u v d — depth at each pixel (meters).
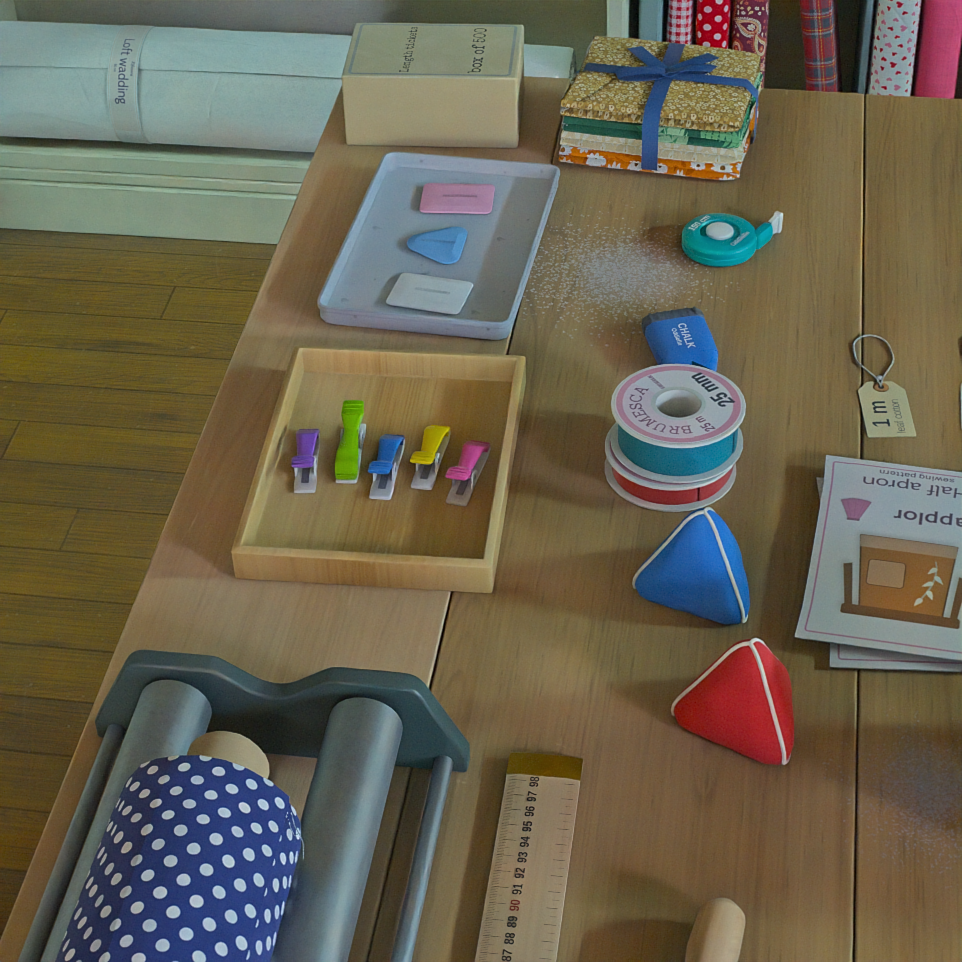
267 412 1.308
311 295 1.406
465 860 1.026
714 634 1.144
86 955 0.846
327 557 1.171
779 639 1.139
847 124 1.561
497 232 1.453
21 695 2.349
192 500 1.244
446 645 1.143
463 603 1.169
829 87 2.847
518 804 1.045
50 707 2.334
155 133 2.994
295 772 1.074
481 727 1.095
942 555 1.171
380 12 3.182
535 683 1.119
